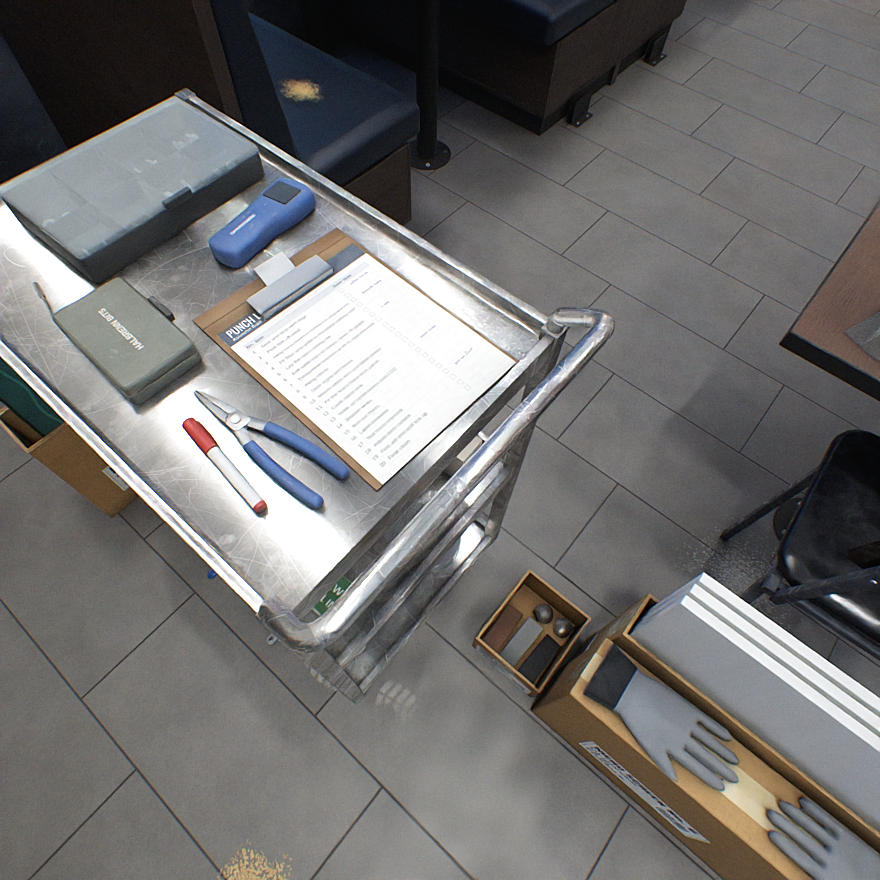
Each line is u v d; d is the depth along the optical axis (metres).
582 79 2.249
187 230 0.764
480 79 2.259
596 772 1.206
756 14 2.832
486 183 2.137
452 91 2.425
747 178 2.197
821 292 0.867
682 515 1.501
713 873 1.127
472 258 1.942
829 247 2.021
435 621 1.349
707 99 2.453
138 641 1.307
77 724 1.222
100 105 1.556
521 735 1.236
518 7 1.909
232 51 1.095
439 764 1.205
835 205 2.134
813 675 0.739
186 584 1.374
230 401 0.634
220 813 1.152
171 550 1.414
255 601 0.511
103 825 1.136
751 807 0.860
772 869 0.840
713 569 1.431
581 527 1.476
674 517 1.497
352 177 1.558
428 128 2.080
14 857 1.107
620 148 2.266
